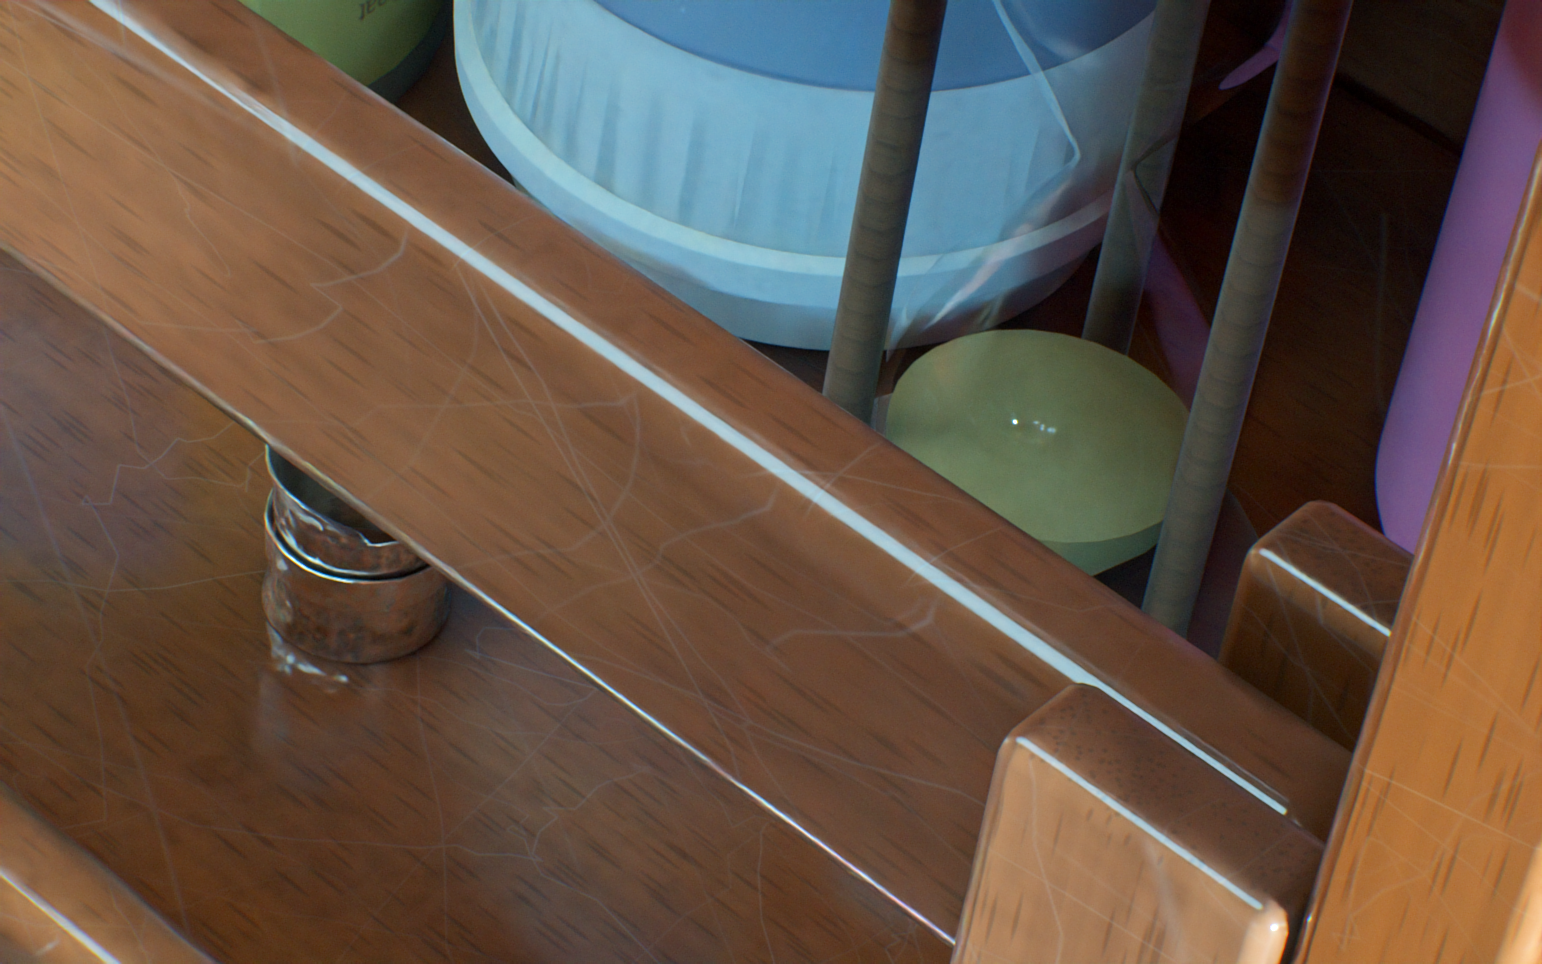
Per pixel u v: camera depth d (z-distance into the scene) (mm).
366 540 464
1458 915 277
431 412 348
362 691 473
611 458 334
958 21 485
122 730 464
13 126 371
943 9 436
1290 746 309
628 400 331
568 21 502
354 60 539
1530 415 254
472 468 347
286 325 356
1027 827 300
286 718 468
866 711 327
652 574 337
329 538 464
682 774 469
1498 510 259
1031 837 300
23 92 367
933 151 497
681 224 507
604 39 498
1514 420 255
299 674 473
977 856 306
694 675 339
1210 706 311
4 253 520
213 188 354
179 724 466
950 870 328
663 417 330
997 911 306
